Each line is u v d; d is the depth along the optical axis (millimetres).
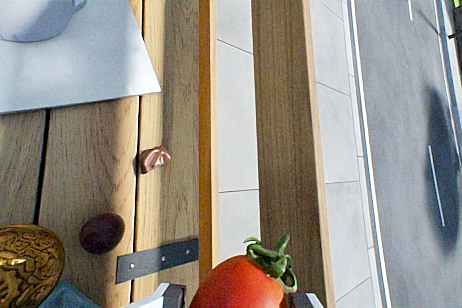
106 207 334
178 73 439
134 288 345
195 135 444
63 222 302
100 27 354
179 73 440
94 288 314
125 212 349
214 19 591
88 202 321
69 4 313
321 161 315
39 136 299
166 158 381
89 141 332
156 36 420
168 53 431
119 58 365
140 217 361
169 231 387
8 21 267
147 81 388
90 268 314
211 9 590
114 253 333
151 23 418
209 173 529
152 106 398
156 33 421
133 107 377
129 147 365
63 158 311
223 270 125
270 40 393
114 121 356
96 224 285
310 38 342
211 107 548
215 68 572
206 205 530
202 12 619
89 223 288
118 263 333
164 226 383
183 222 405
